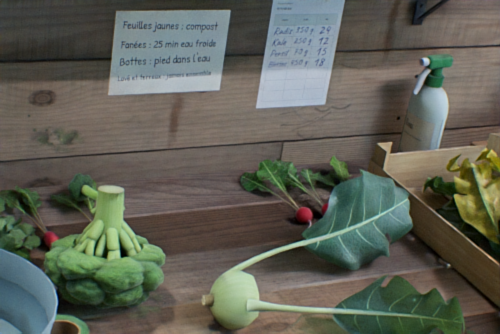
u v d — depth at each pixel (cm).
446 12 212.0
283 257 179.5
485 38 219.3
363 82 210.9
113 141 192.4
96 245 155.2
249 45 195.7
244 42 194.9
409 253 186.9
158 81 190.5
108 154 193.4
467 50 218.8
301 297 169.3
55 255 155.4
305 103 206.6
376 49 210.1
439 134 210.5
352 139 216.3
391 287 154.4
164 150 198.1
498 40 221.1
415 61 214.2
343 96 210.3
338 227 172.4
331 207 170.1
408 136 213.9
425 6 208.3
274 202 197.1
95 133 190.1
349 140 216.1
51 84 182.2
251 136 205.0
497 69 224.6
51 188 189.4
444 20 212.7
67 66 182.0
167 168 200.0
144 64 187.7
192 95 195.2
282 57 199.6
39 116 183.9
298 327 161.8
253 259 164.6
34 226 177.5
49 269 154.2
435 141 211.1
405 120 215.0
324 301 169.2
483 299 176.8
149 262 156.1
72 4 177.4
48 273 154.9
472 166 189.6
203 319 160.1
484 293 176.9
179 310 161.3
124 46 184.5
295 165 211.8
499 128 232.7
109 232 155.3
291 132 208.7
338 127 213.2
